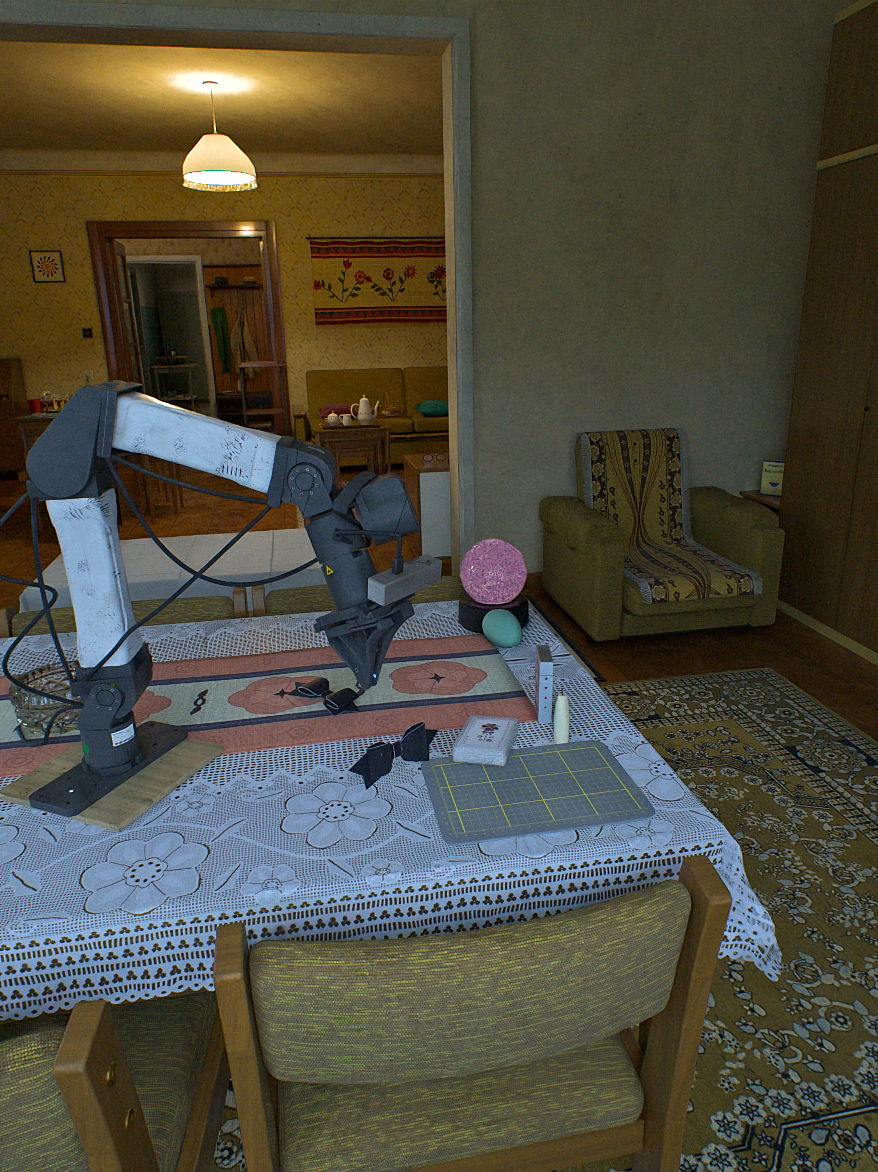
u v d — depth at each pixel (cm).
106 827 87.7
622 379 367.8
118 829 87.1
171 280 1389.7
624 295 356.3
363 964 67.8
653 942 73.4
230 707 115.6
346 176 734.9
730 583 306.5
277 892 78.0
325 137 659.7
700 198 349.7
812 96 345.4
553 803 90.6
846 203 299.5
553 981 70.6
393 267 765.6
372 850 83.7
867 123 285.8
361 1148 84.7
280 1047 71.7
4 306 715.4
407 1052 71.7
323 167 729.2
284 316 761.2
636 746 103.1
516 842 84.7
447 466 393.3
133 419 83.0
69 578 88.5
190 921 77.0
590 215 343.3
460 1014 69.9
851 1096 136.3
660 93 333.7
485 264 341.4
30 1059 59.4
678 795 92.1
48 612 87.1
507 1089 89.5
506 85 322.0
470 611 140.6
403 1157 85.1
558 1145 90.8
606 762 98.7
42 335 728.0
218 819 89.8
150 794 92.7
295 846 84.8
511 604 141.2
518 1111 87.9
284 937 79.6
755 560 317.6
